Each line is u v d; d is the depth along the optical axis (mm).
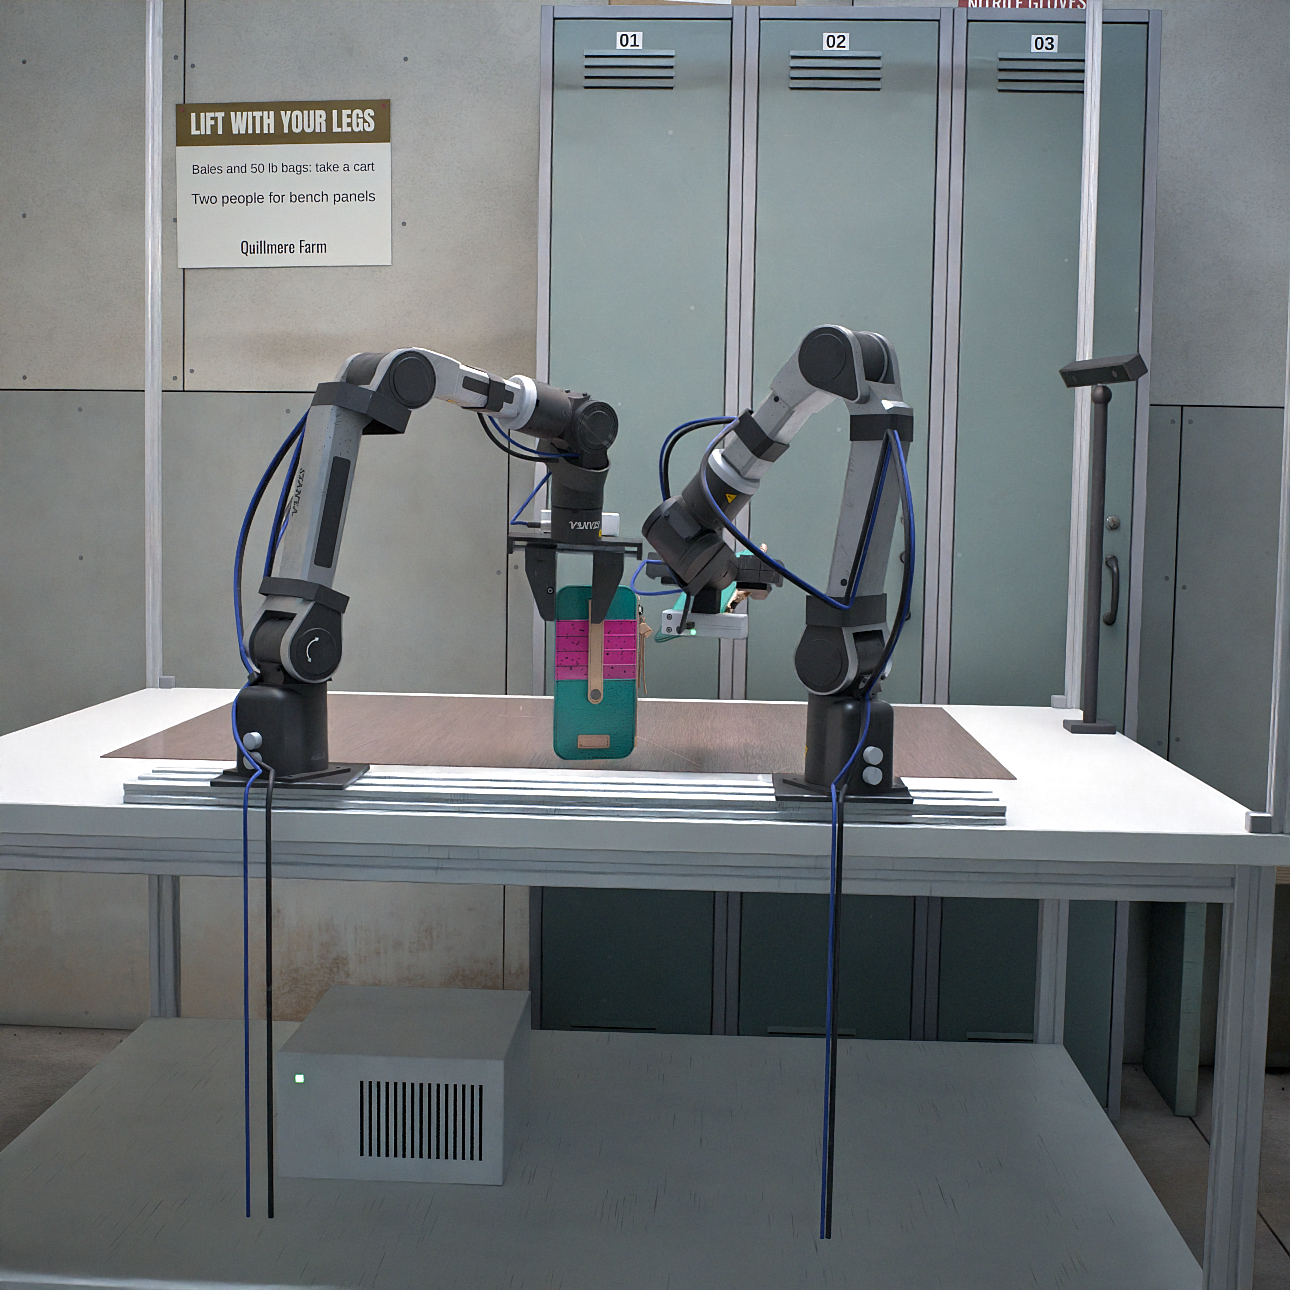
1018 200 2721
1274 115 3124
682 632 1820
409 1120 2058
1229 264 3150
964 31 2704
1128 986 3268
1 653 3333
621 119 2744
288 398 3263
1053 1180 2102
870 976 2834
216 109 3224
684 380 2772
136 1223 1929
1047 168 2714
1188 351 3167
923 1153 2186
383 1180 2066
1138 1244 1919
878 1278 1828
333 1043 2097
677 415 2777
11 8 3232
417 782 1728
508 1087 2098
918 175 2726
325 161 3221
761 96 2729
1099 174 2711
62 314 3274
